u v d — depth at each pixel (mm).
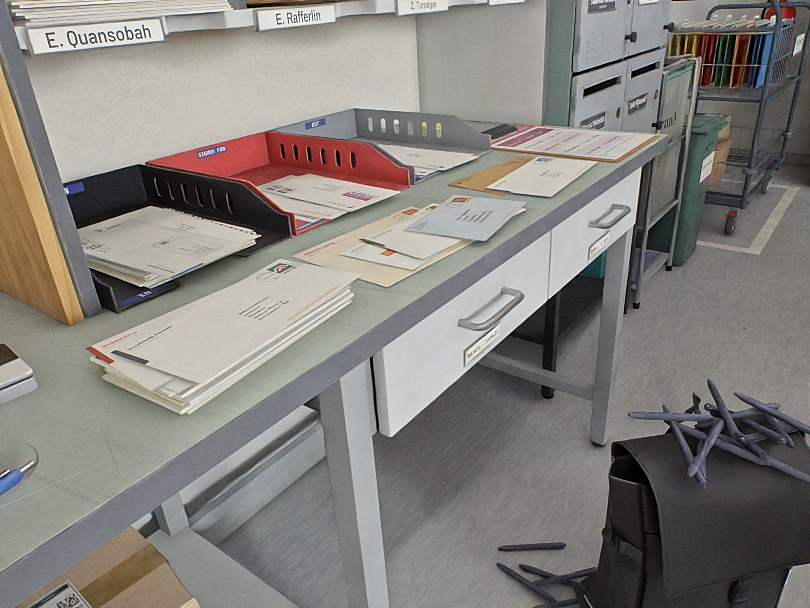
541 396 1788
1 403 514
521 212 873
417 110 1561
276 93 1196
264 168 1172
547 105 1430
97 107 934
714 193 2798
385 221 866
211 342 529
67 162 917
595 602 1064
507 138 1283
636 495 873
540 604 1190
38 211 585
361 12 899
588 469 1511
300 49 1217
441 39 1453
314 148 1113
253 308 583
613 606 977
